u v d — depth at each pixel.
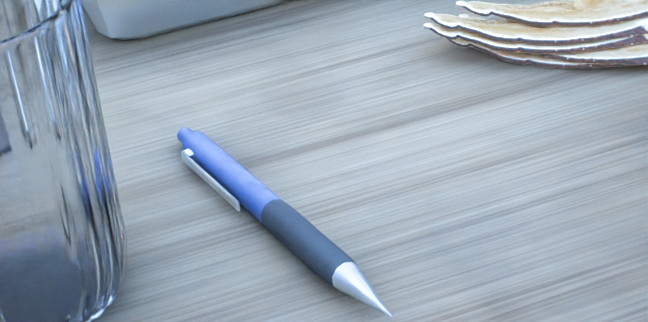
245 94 0.559
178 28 0.614
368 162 0.506
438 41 0.581
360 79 0.560
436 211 0.475
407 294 0.438
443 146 0.511
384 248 0.460
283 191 0.496
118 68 0.590
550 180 0.484
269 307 0.439
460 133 0.517
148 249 0.474
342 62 0.574
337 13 0.614
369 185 0.493
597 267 0.440
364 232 0.469
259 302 0.442
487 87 0.544
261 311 0.438
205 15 0.611
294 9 0.622
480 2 0.570
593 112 0.520
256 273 0.456
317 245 0.446
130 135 0.541
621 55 0.542
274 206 0.469
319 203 0.487
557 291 0.432
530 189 0.481
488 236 0.460
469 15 0.599
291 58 0.582
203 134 0.519
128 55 0.600
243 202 0.483
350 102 0.545
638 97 0.526
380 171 0.500
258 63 0.581
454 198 0.481
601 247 0.448
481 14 0.562
